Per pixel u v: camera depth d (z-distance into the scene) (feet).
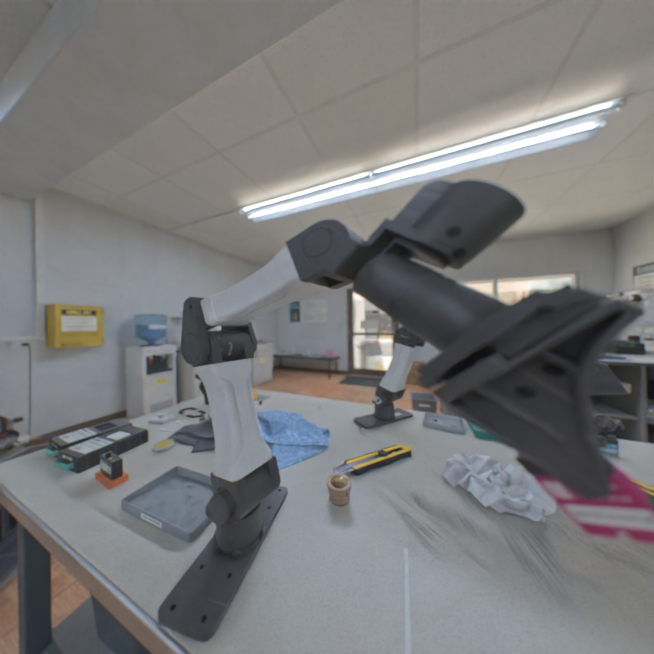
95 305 6.643
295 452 1.732
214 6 2.173
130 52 2.531
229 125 4.107
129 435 1.826
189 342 0.998
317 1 2.146
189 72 2.736
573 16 2.688
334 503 1.229
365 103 3.722
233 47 2.494
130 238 7.483
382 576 0.885
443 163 4.886
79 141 3.737
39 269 5.603
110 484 1.373
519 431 0.391
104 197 6.352
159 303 8.292
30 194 5.210
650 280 7.273
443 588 0.843
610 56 3.096
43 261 5.666
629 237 7.988
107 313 6.897
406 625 0.736
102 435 1.831
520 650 0.681
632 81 3.420
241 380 1.042
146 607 0.794
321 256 0.603
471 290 0.451
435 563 0.931
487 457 1.555
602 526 0.347
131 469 1.563
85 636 1.728
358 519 1.145
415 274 0.506
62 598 2.407
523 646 0.690
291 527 1.103
